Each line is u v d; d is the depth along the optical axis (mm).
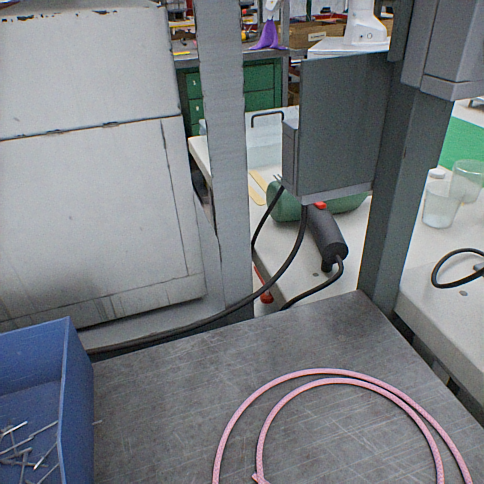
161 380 352
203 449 299
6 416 327
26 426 319
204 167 874
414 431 303
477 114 1071
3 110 293
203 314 459
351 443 298
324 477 279
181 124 343
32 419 324
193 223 405
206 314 459
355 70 308
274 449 297
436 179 761
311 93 306
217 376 353
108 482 283
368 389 335
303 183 353
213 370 358
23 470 286
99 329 447
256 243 609
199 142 990
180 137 349
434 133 326
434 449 288
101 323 455
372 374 347
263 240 615
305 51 2094
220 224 380
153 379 353
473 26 215
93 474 286
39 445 305
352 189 384
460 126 995
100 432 314
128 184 358
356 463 286
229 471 285
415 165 339
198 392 340
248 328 399
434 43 241
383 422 311
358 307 416
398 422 310
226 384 346
